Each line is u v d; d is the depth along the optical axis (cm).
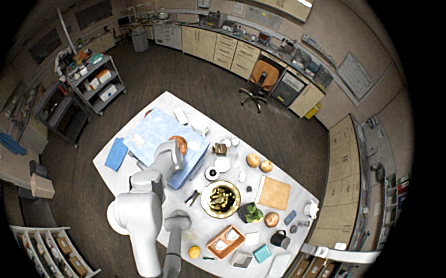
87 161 134.0
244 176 64.0
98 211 104.3
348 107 123.6
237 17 167.4
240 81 238.8
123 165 62.1
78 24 150.9
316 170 154.7
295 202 57.2
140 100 194.4
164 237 46.4
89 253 63.7
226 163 68.2
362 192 46.4
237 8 150.3
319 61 124.9
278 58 150.2
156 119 59.3
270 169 61.7
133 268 73.4
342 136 137.5
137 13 264.7
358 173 67.0
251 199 59.0
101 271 52.4
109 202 114.3
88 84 130.1
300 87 162.8
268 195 59.5
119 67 250.2
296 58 155.1
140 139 53.5
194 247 42.6
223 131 77.9
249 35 189.7
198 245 45.8
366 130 88.2
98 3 145.3
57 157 122.7
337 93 133.2
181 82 221.4
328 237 59.3
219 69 254.0
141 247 10.8
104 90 162.7
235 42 178.7
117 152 64.8
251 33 184.4
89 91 138.0
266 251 41.0
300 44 134.0
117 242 89.4
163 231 48.0
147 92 204.4
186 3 186.8
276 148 170.2
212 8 175.8
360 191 49.1
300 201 57.3
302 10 68.6
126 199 14.2
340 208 72.4
